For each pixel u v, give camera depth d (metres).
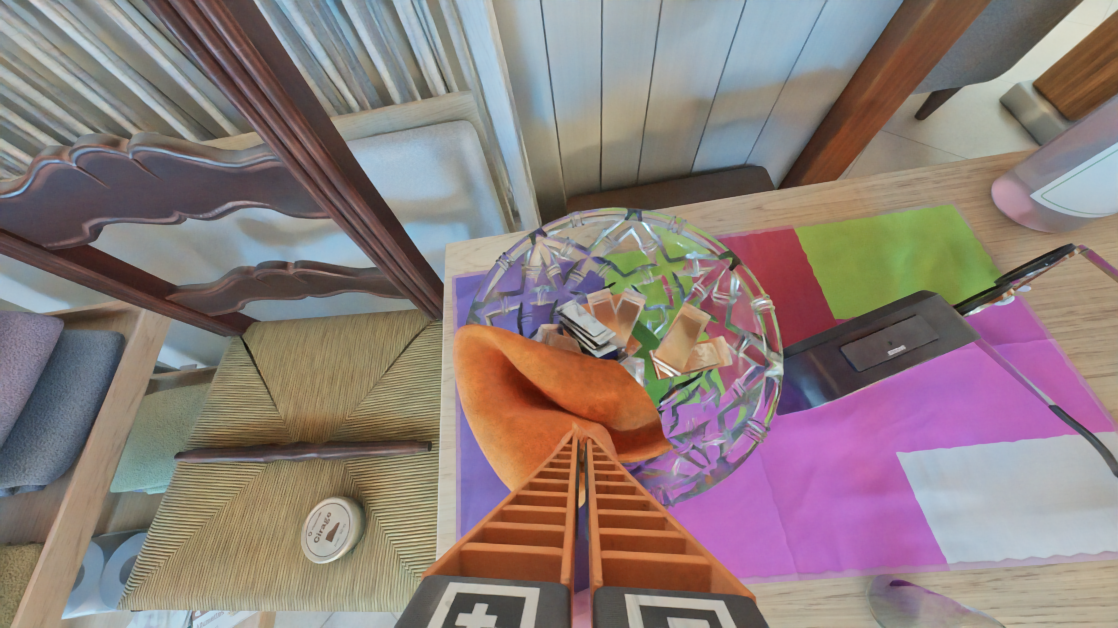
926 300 0.256
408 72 0.600
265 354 0.562
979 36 0.843
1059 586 0.247
